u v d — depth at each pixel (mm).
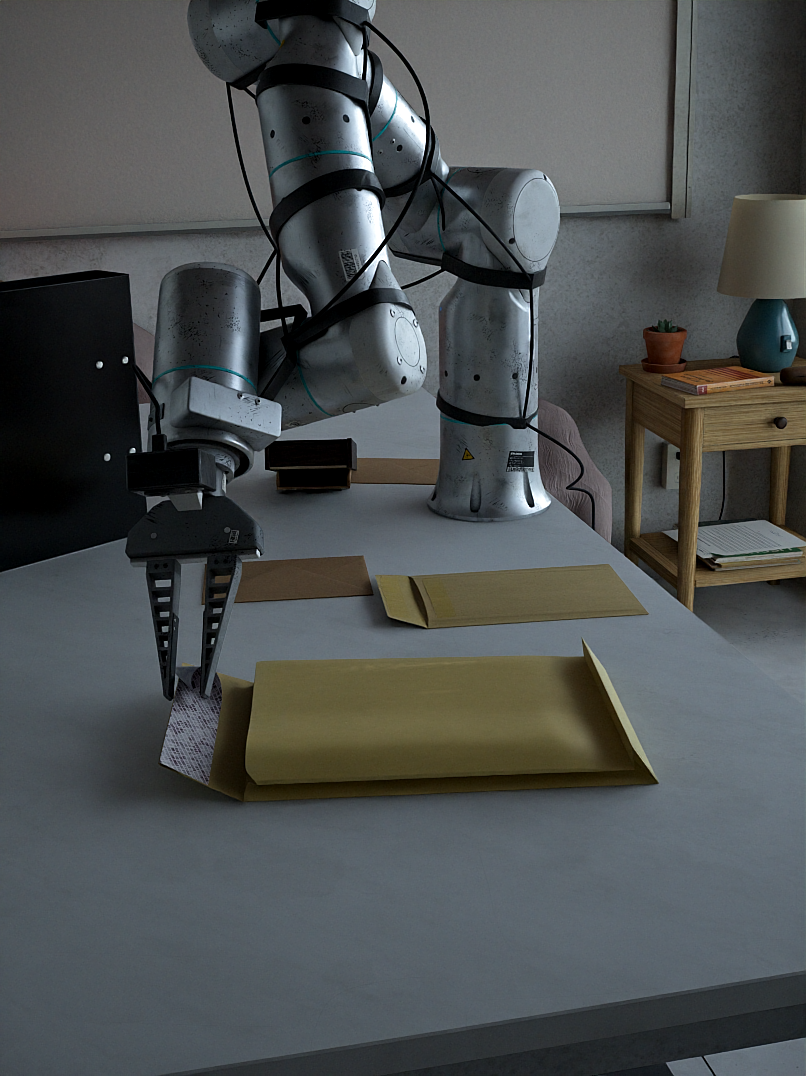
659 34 3283
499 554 1672
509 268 1715
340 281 1352
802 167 3468
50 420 1654
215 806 1106
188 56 3084
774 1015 901
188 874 1011
